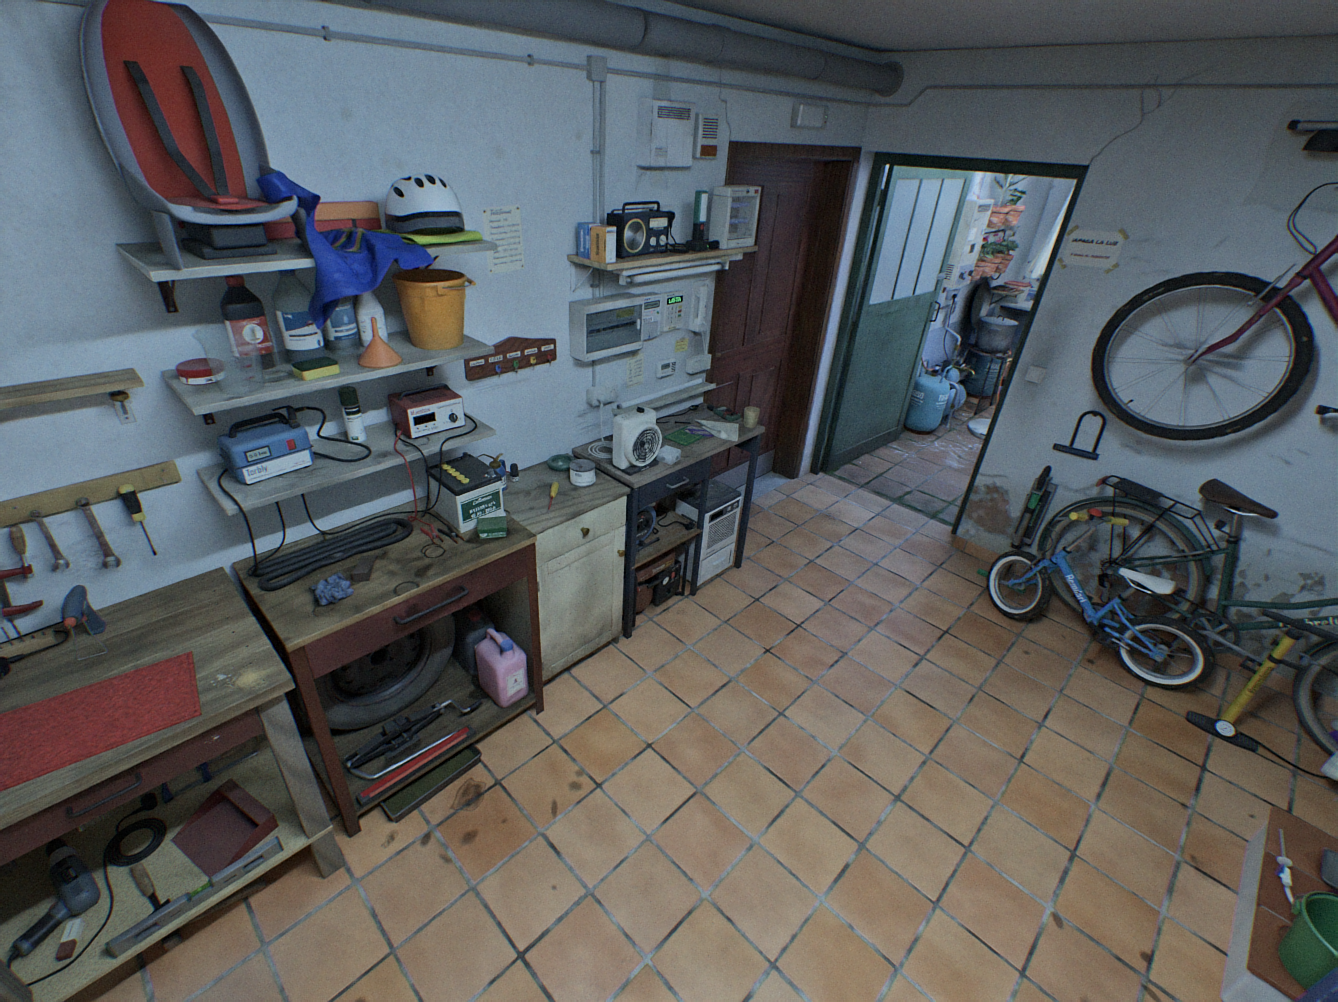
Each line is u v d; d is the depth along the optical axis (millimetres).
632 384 2873
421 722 2319
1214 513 2825
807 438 4287
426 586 1869
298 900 1905
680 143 2417
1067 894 2030
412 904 1910
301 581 1850
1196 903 2025
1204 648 2655
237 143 1460
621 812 2200
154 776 1428
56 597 1650
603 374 2724
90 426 1559
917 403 5072
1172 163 2551
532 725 2500
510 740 2434
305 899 1908
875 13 2247
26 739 1347
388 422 2087
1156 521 2814
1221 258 2539
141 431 1637
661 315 2815
